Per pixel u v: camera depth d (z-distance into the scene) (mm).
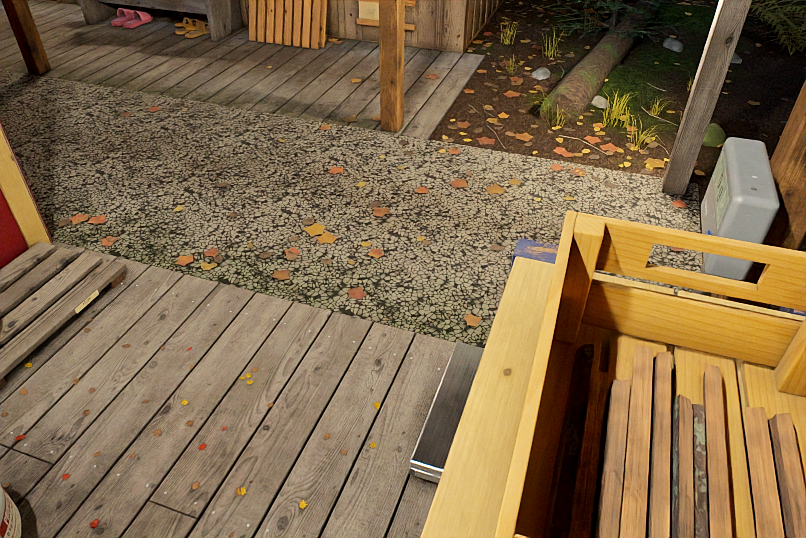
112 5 4379
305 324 1906
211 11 3849
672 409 534
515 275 678
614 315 572
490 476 482
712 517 425
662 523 424
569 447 477
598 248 507
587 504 434
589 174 2633
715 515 427
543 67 3535
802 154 1091
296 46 3879
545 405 522
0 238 2042
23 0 3324
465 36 3795
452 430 1499
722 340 549
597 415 495
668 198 2483
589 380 527
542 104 3025
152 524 1393
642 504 434
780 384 530
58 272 2056
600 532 423
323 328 1892
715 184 1050
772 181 937
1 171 1984
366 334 1884
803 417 513
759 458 467
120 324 1906
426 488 1465
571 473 457
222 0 3929
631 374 550
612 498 442
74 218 2360
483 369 570
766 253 487
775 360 544
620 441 479
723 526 420
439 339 1856
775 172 1146
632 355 568
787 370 521
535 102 3231
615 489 447
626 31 3586
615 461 466
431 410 1547
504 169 2667
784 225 1177
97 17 4276
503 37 3939
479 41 3988
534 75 3500
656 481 450
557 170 2660
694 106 2278
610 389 526
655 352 571
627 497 439
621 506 450
